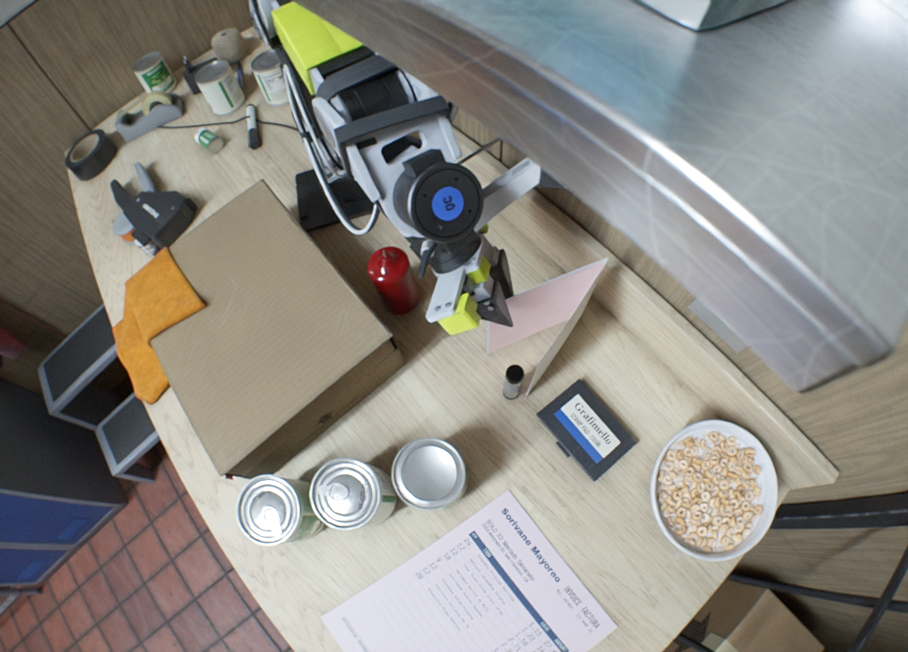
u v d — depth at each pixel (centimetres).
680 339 51.1
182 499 127.7
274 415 43.7
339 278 50.4
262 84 73.4
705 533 44.0
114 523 121.9
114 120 80.3
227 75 71.9
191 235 53.1
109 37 69.4
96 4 61.8
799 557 63.4
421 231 29.8
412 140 33.5
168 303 48.5
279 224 53.6
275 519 40.9
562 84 10.4
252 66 71.4
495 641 43.7
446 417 54.6
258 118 77.2
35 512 87.5
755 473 47.2
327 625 43.8
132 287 49.6
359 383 50.7
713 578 46.2
